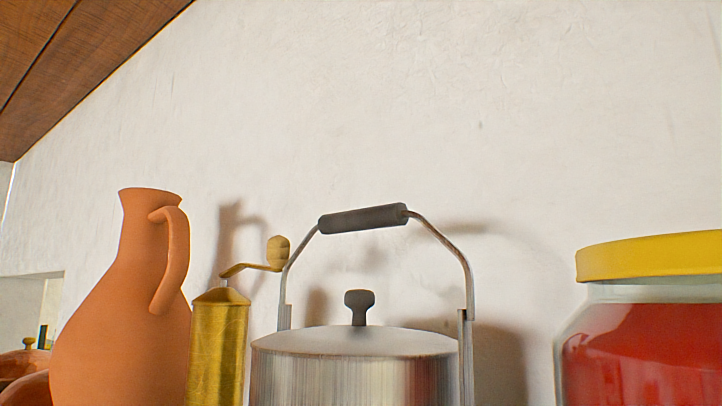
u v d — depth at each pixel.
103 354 0.398
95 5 0.819
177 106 0.773
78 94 1.189
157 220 0.475
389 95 0.431
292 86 0.545
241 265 0.350
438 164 0.378
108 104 1.056
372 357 0.199
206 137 0.673
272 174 0.538
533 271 0.306
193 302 0.352
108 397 0.393
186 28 0.814
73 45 0.952
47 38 0.924
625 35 0.294
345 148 0.459
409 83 0.417
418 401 0.201
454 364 0.222
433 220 0.370
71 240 1.050
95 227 0.946
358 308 0.261
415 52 0.419
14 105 1.259
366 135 0.442
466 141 0.363
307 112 0.514
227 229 0.583
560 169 0.307
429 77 0.402
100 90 1.129
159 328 0.431
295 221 0.491
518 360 0.301
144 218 0.479
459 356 0.212
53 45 0.951
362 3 0.485
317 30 0.532
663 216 0.260
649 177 0.269
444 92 0.388
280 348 0.215
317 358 0.201
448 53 0.393
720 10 0.258
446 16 0.402
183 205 0.682
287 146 0.528
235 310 0.352
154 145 0.810
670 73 0.271
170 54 0.843
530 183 0.320
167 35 0.874
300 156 0.507
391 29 0.447
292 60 0.556
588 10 0.314
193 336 0.345
